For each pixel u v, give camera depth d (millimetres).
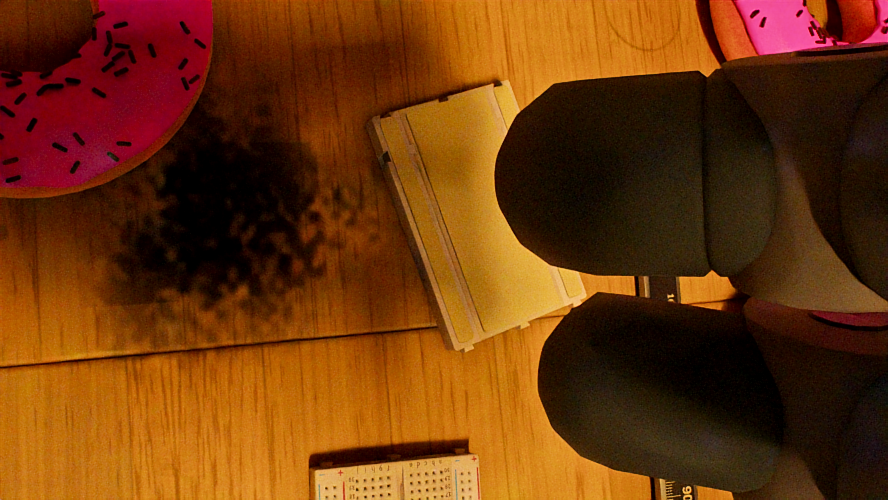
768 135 80
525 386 291
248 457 254
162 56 229
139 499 242
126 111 223
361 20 289
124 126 224
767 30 314
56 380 239
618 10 328
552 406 109
